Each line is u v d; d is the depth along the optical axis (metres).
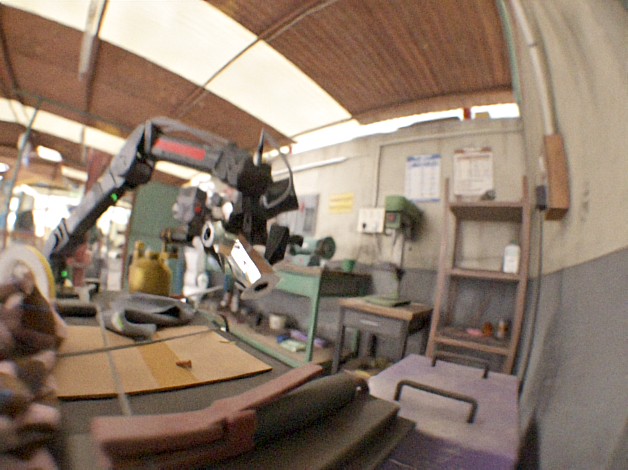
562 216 0.481
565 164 0.423
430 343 1.364
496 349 1.121
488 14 0.943
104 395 0.167
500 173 1.564
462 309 1.658
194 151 0.426
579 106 0.262
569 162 0.389
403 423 0.221
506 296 1.467
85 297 0.380
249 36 1.499
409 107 2.136
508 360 1.064
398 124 2.457
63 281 0.428
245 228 0.355
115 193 0.434
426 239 1.905
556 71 0.336
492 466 0.233
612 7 0.089
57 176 5.328
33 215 6.639
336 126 2.696
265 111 2.565
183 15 1.243
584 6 0.118
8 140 2.804
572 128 0.328
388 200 1.665
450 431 0.304
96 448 0.094
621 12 0.083
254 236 0.368
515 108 1.681
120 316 0.302
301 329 2.613
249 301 3.242
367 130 2.706
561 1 0.169
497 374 0.524
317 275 1.700
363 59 1.656
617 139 0.159
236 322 2.513
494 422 0.312
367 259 2.225
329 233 2.532
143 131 0.409
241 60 1.777
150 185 3.325
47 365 0.135
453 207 1.423
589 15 0.118
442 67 1.526
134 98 2.281
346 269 2.017
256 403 0.147
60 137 3.179
